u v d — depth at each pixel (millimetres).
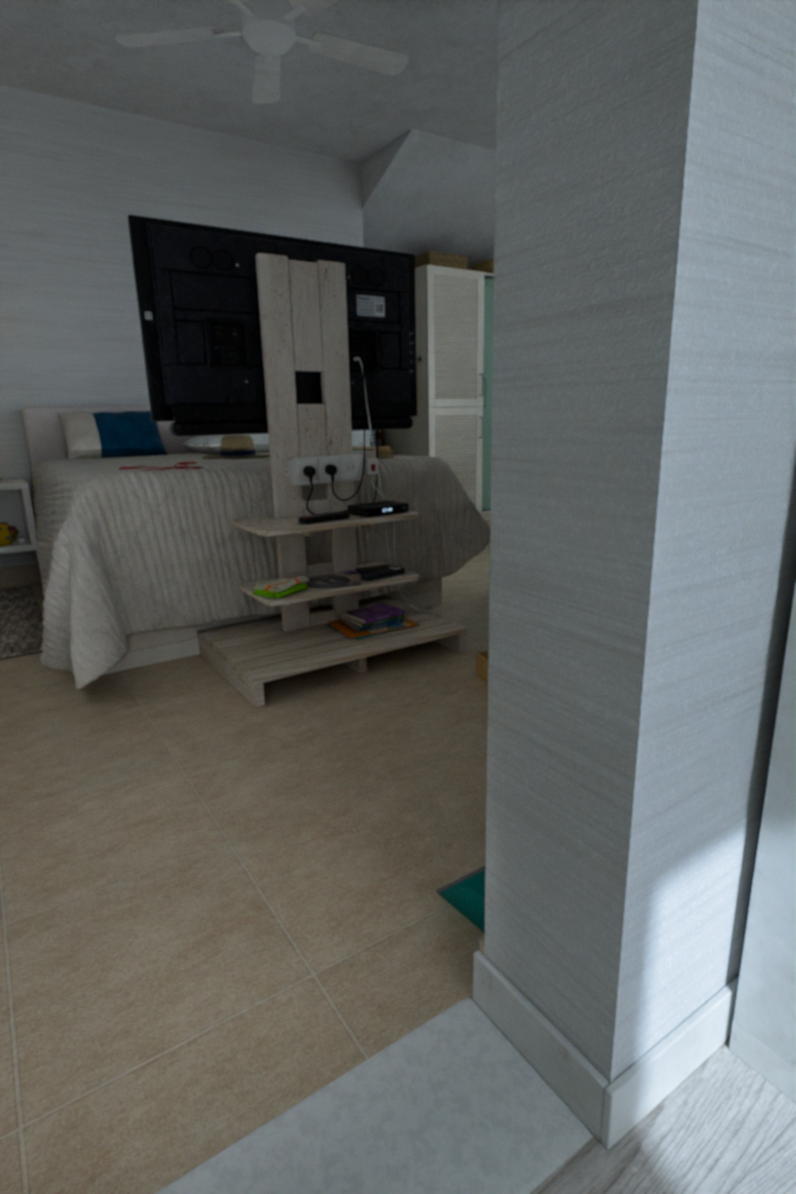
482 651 2441
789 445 695
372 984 1013
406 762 1665
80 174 3421
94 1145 796
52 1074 884
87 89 3233
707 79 513
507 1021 910
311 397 2336
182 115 3529
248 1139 796
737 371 615
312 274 2181
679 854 747
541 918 828
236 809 1480
